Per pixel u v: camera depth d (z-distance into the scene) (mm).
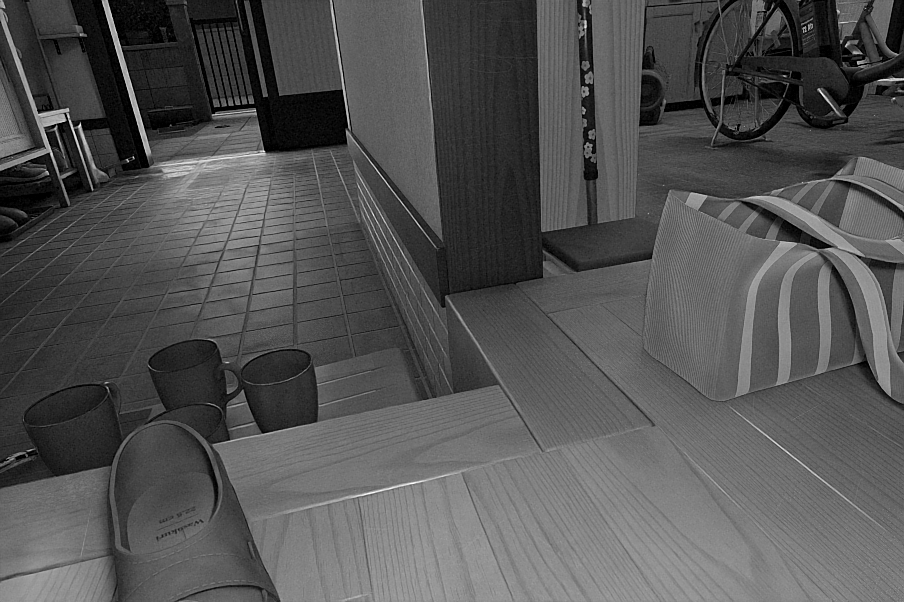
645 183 2277
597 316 639
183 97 6486
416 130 774
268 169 3299
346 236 1947
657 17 3843
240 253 1869
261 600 283
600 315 640
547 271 875
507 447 445
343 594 336
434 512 389
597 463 420
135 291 1623
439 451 448
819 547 339
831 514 360
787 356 478
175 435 391
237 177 3141
